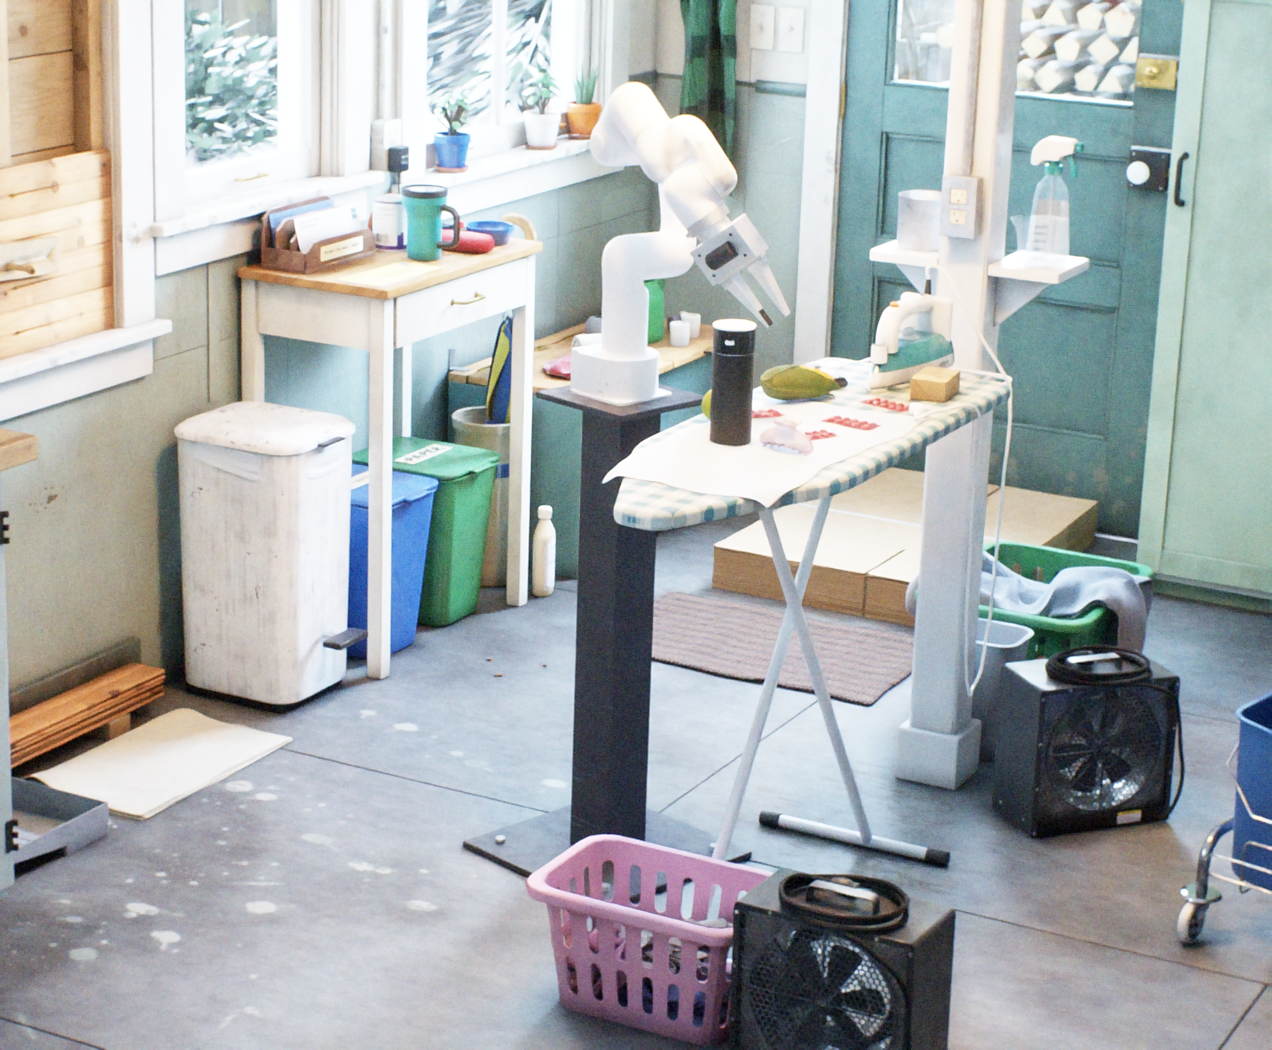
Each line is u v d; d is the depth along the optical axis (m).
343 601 5.983
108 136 5.602
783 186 7.519
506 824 5.358
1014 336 7.323
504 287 6.300
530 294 6.419
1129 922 5.014
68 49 5.536
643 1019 4.549
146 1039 4.475
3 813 4.668
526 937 4.880
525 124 7.082
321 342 5.986
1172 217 6.573
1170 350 6.650
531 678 6.145
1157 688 5.333
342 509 5.915
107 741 5.709
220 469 5.789
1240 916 5.053
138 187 5.668
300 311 5.994
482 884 5.088
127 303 5.696
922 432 4.782
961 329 5.365
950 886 5.142
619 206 7.558
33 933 4.836
